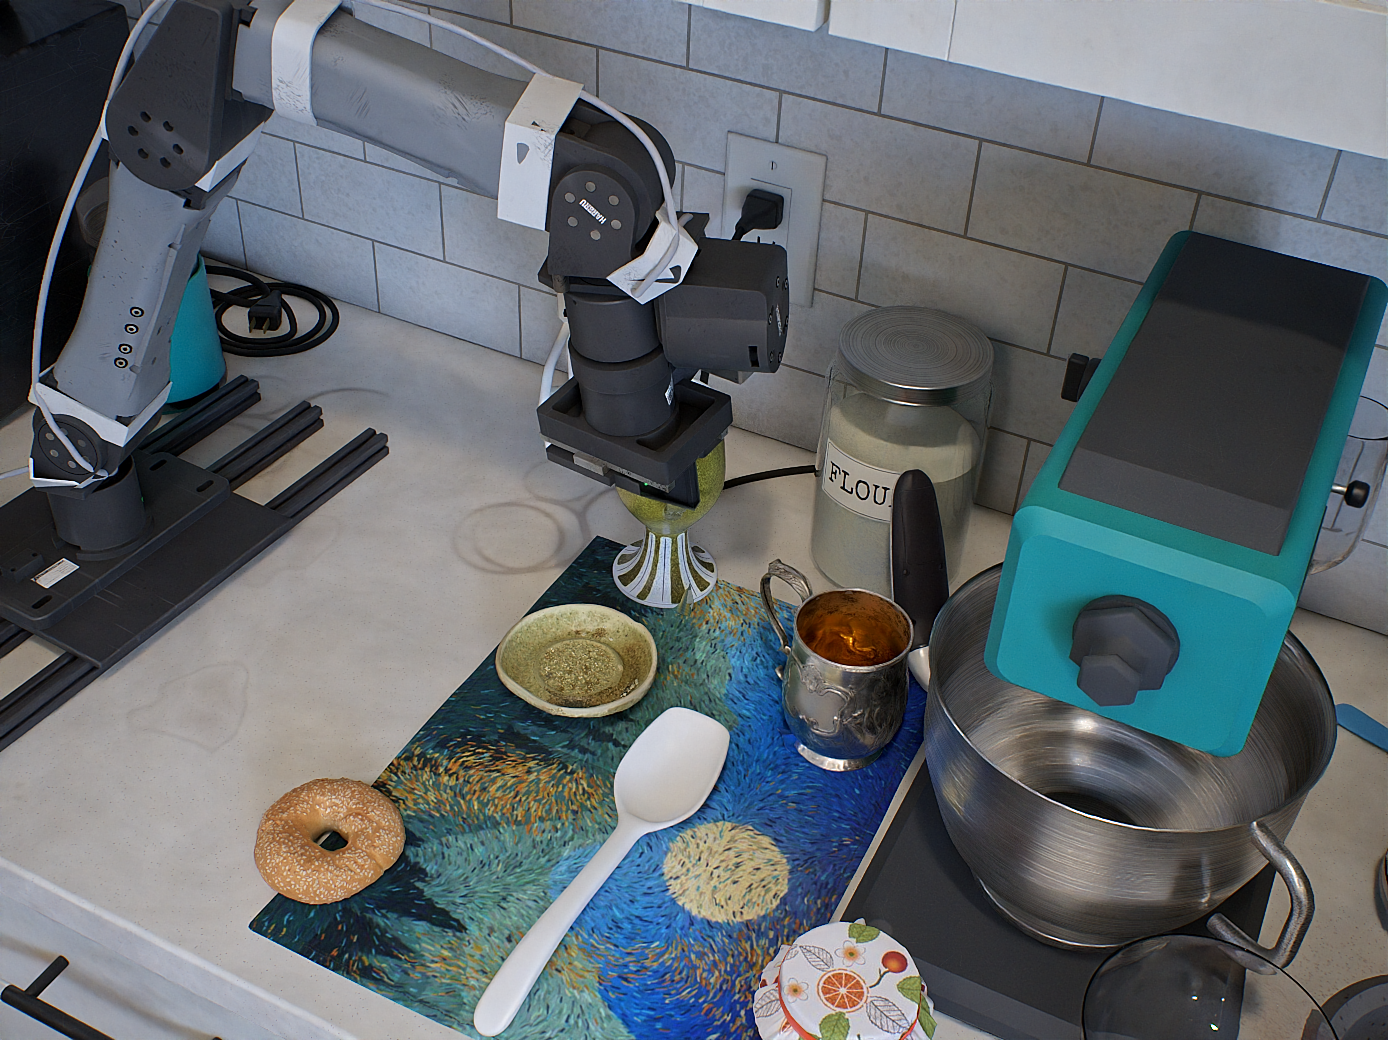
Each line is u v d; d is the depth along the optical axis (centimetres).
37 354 100.9
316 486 122.4
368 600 115.5
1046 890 82.3
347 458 125.4
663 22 116.3
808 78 113.5
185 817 99.0
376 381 137.7
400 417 133.6
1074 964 89.0
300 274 148.3
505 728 105.9
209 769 102.2
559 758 103.9
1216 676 71.0
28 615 107.4
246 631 112.4
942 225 115.0
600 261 86.0
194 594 111.5
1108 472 72.7
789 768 104.1
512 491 126.3
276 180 143.0
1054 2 69.7
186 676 108.7
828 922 94.6
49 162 124.6
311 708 106.8
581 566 119.3
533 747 104.6
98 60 125.9
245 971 90.4
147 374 103.6
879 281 120.0
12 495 123.3
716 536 122.9
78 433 104.1
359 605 115.0
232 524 117.5
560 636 111.5
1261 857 81.2
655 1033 88.2
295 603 114.9
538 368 140.3
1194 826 93.2
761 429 133.2
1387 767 106.6
